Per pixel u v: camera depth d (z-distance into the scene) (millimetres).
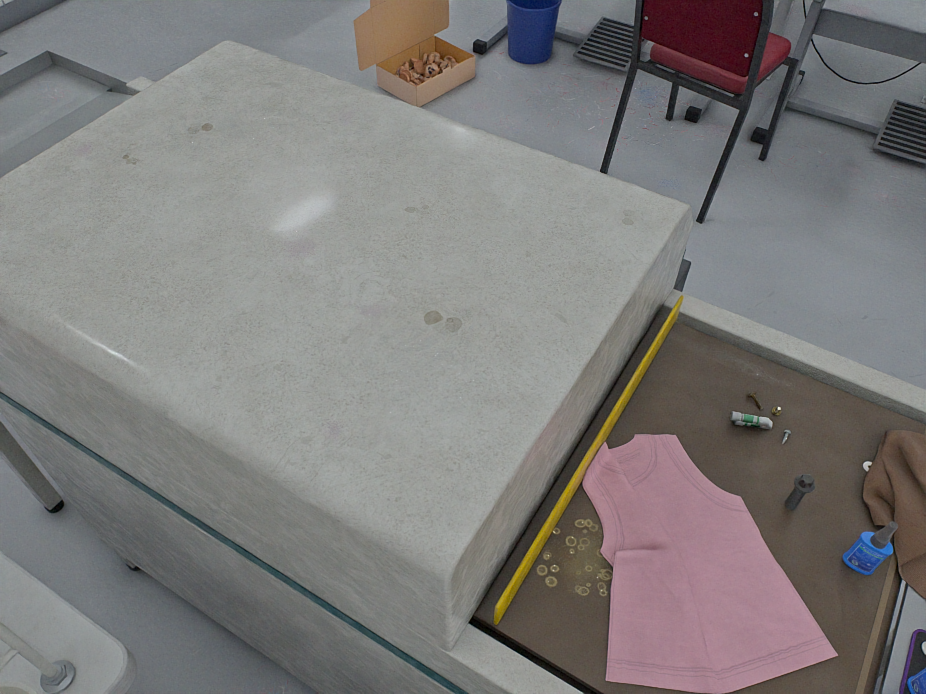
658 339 1170
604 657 923
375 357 911
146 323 943
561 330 941
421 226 1063
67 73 1813
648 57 3405
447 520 774
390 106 1253
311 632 1240
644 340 1249
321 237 1047
